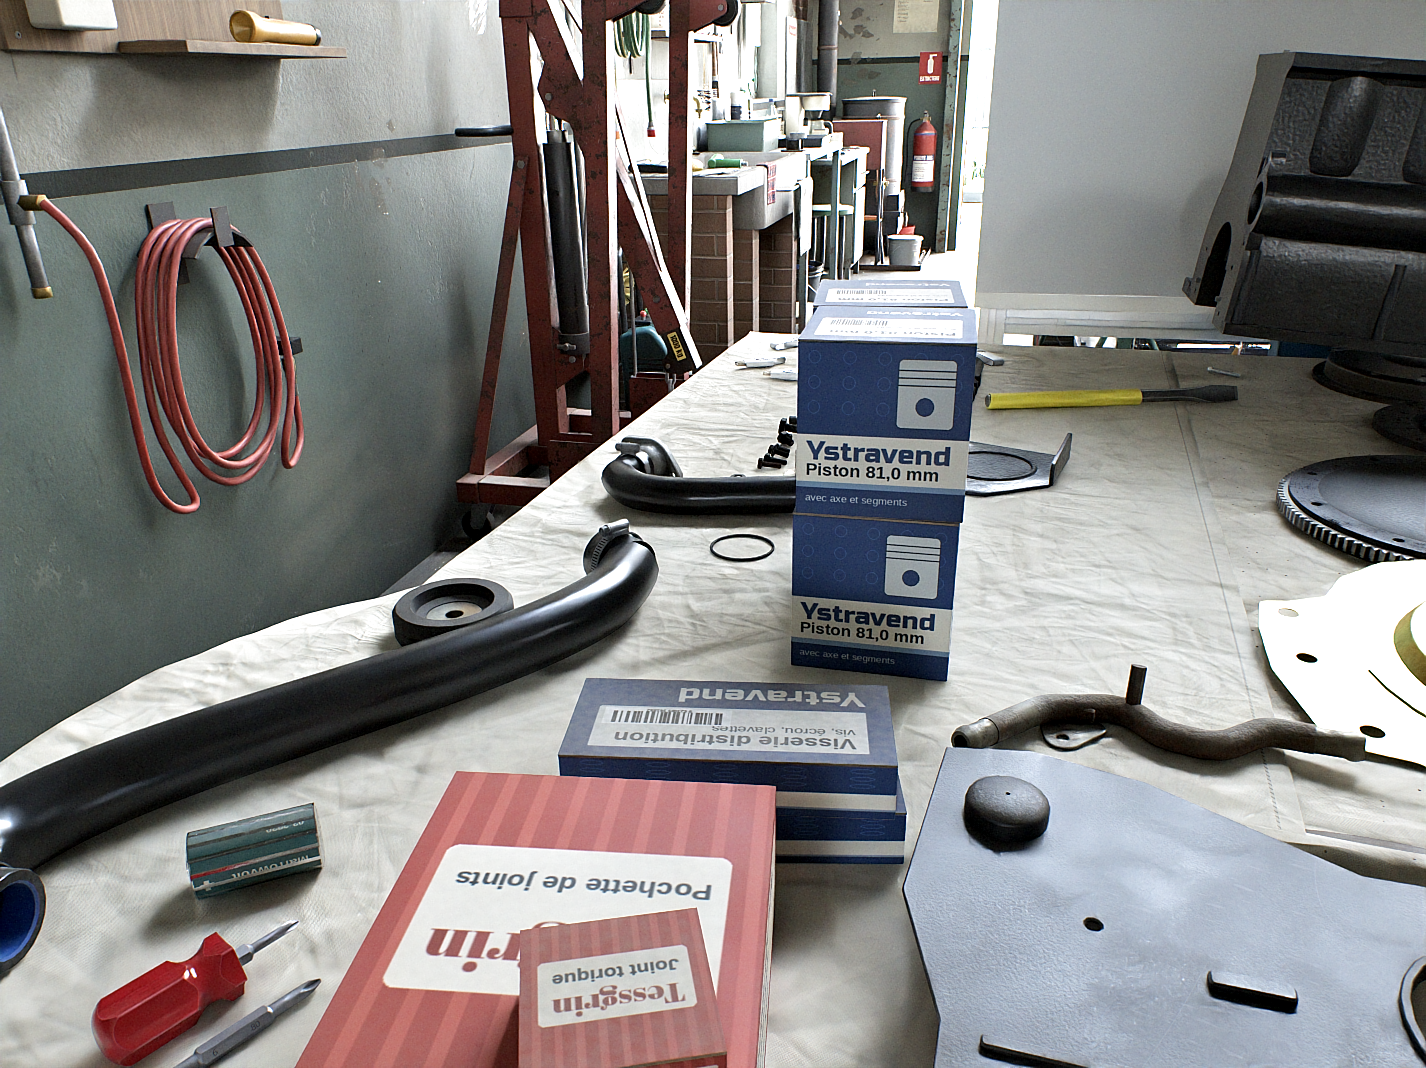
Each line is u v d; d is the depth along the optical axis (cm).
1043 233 175.3
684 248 311.9
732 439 119.8
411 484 275.5
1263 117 115.8
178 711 68.9
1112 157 168.6
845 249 650.1
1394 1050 38.2
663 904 42.0
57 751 64.5
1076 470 108.0
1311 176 110.7
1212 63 160.5
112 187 177.0
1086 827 49.5
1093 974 41.4
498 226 310.6
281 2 213.3
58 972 49.0
